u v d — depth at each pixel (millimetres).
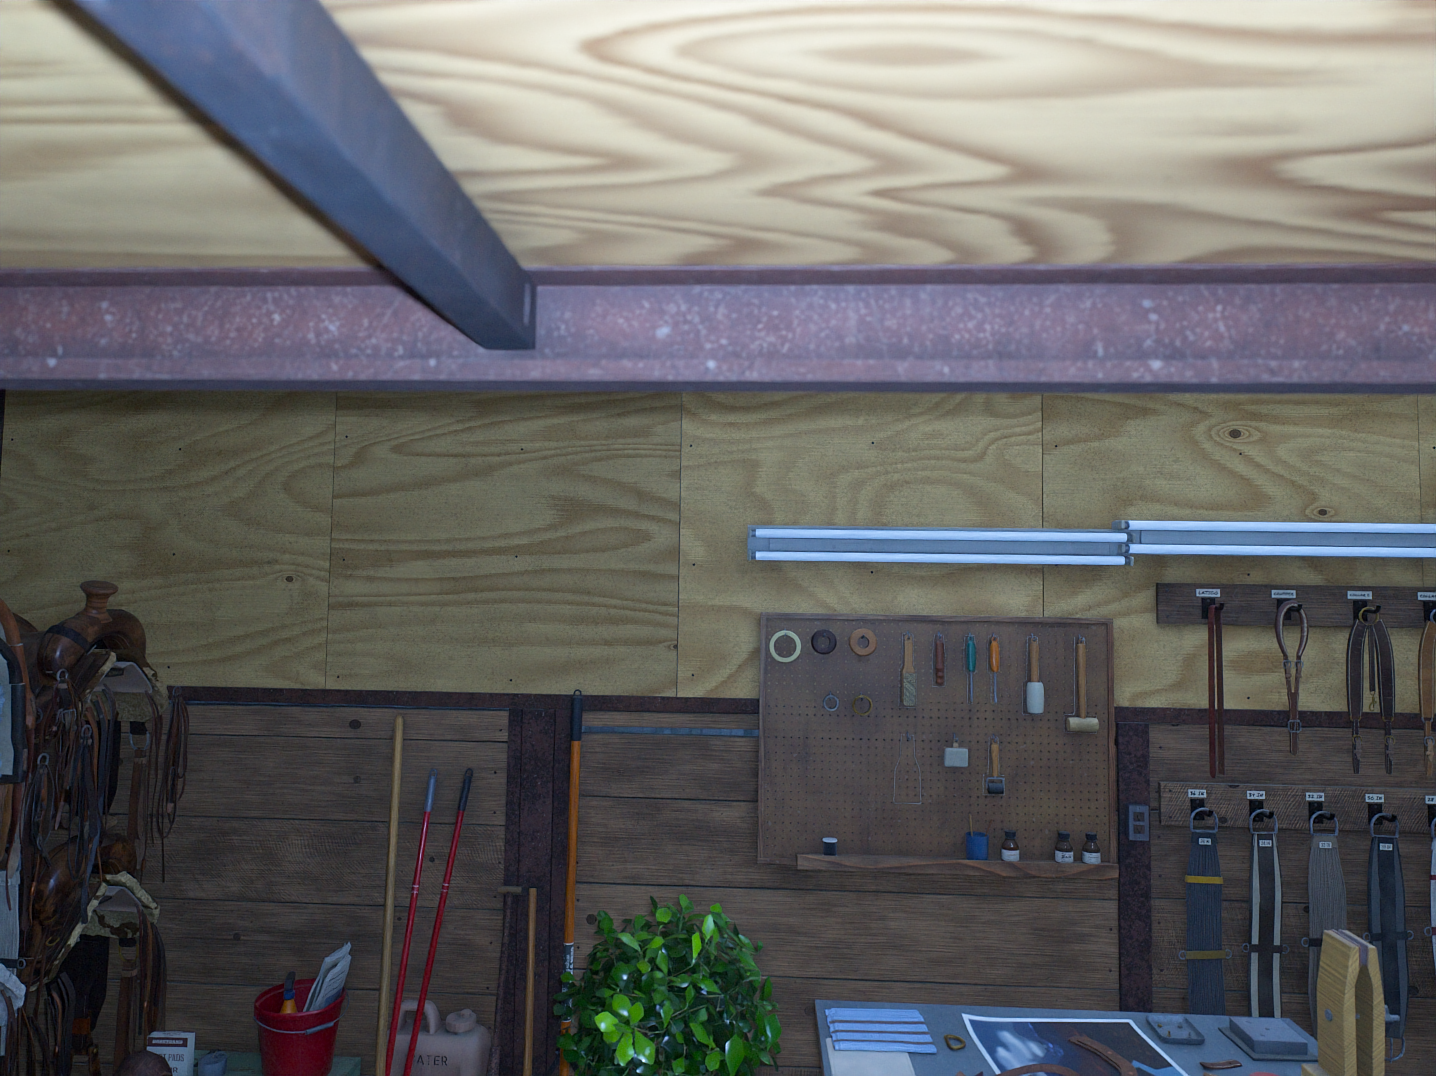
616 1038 1843
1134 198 671
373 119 506
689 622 3241
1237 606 3125
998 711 3135
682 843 3197
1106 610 3167
